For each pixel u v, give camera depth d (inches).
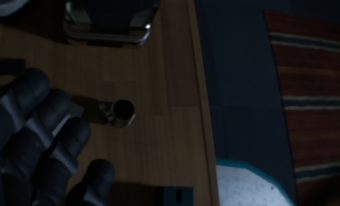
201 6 57.79
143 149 16.31
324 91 60.53
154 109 17.08
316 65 61.86
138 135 16.45
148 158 16.25
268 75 57.65
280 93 57.18
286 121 55.71
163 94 17.46
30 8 16.67
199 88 18.18
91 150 15.56
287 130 55.32
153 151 16.43
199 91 18.14
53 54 16.35
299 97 58.13
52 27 16.74
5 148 6.17
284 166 53.34
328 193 54.27
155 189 15.82
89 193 8.09
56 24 16.85
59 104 7.48
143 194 15.67
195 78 18.28
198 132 17.41
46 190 6.96
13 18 16.24
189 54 18.62
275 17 62.17
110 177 8.75
